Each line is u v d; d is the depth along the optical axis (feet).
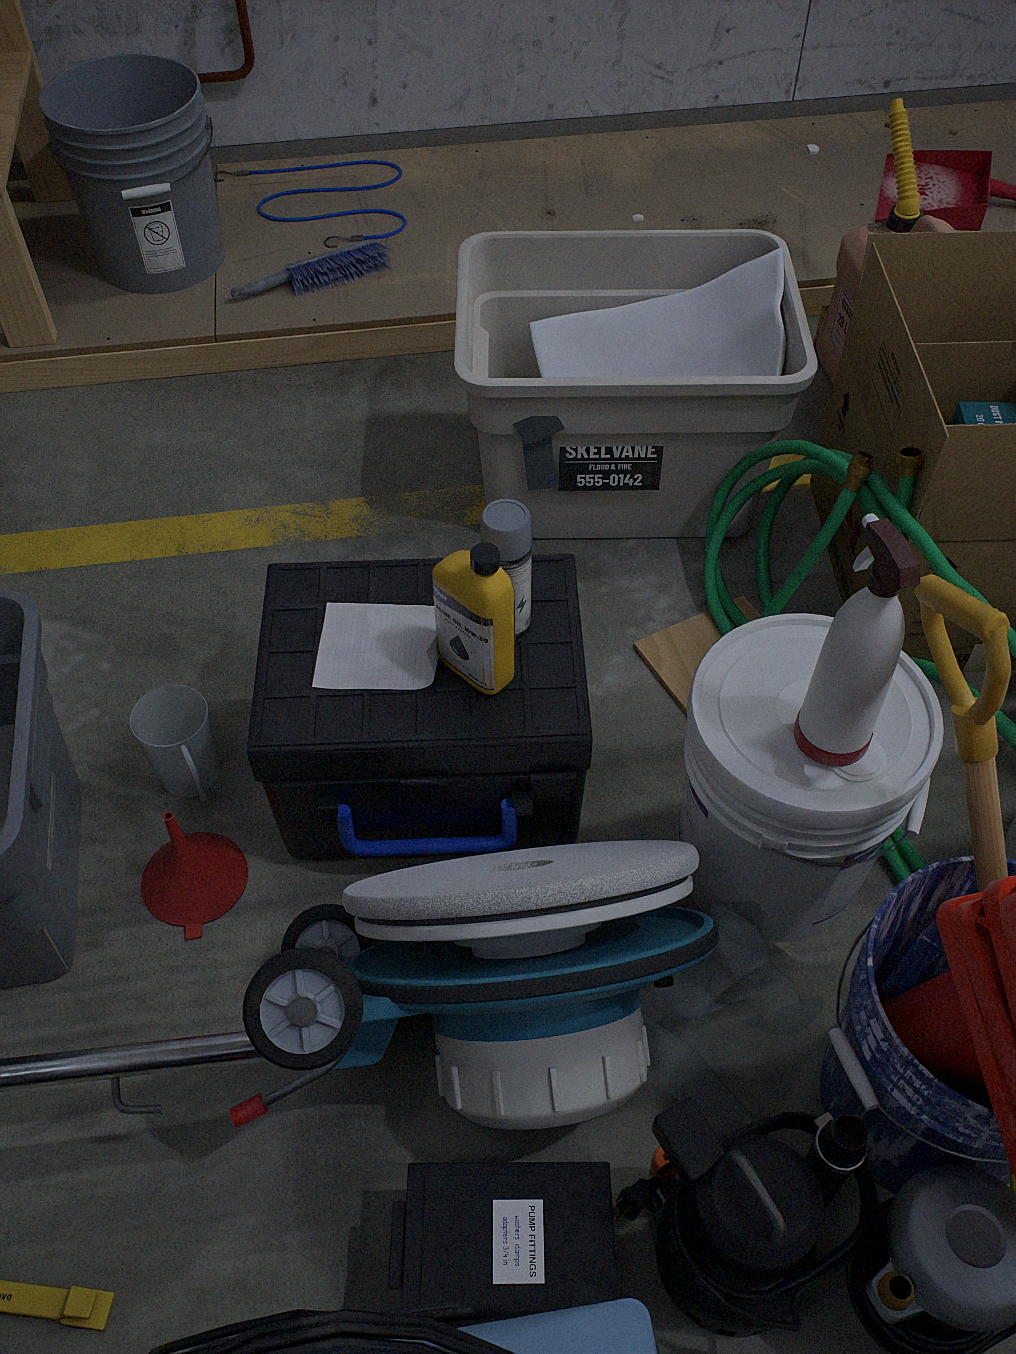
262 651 5.350
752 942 5.534
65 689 6.471
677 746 6.211
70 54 8.478
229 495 7.390
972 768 4.171
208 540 7.152
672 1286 4.487
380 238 8.583
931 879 4.505
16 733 4.757
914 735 4.792
